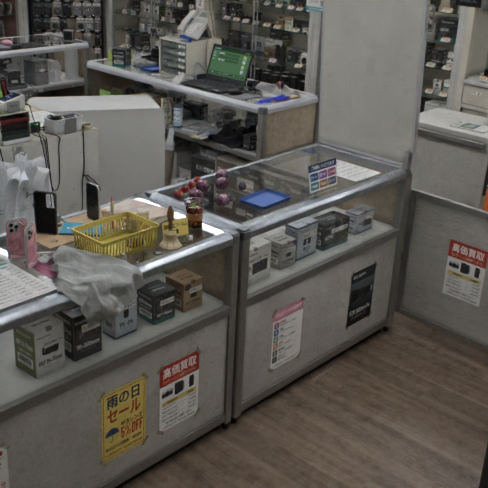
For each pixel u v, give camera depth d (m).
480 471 3.323
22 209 4.143
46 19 8.654
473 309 4.033
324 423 3.577
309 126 5.463
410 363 4.080
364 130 4.148
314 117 5.475
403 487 3.209
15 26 8.784
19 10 8.618
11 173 4.044
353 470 3.290
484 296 3.970
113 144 5.086
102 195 5.195
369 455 3.385
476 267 3.960
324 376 3.930
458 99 6.275
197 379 3.250
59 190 4.360
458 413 3.697
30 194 4.150
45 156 4.226
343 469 3.293
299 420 3.588
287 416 3.612
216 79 5.649
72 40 6.912
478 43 6.284
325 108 4.274
